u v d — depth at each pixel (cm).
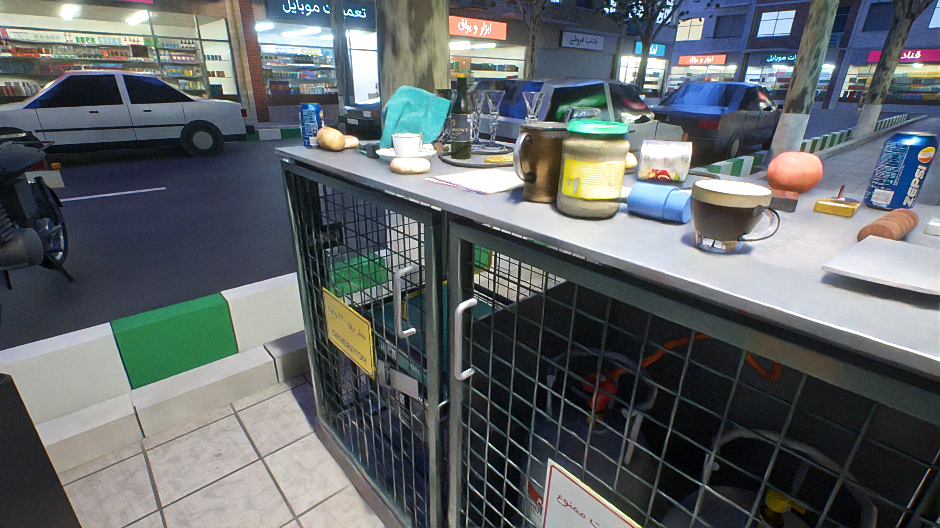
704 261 49.6
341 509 138.8
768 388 101.3
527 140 68.3
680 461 123.5
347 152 119.1
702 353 111.0
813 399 95.0
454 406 86.0
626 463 89.5
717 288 43.1
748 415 106.3
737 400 107.4
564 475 66.3
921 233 60.6
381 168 98.4
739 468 47.3
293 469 152.6
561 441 94.1
